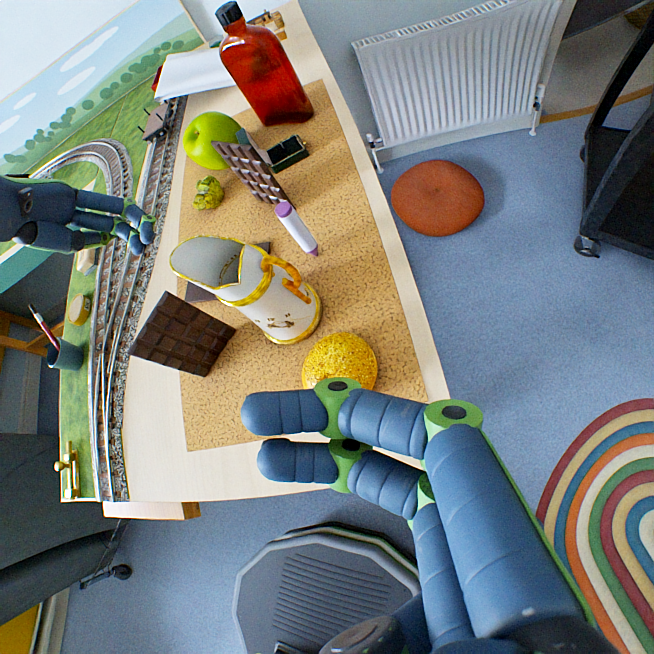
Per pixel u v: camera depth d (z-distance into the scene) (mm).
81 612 1229
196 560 1159
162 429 388
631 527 776
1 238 184
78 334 498
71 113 819
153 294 459
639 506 785
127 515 424
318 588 784
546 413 985
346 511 1080
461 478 63
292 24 642
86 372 463
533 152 1267
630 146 585
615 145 965
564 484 887
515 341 1086
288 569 825
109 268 512
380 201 392
